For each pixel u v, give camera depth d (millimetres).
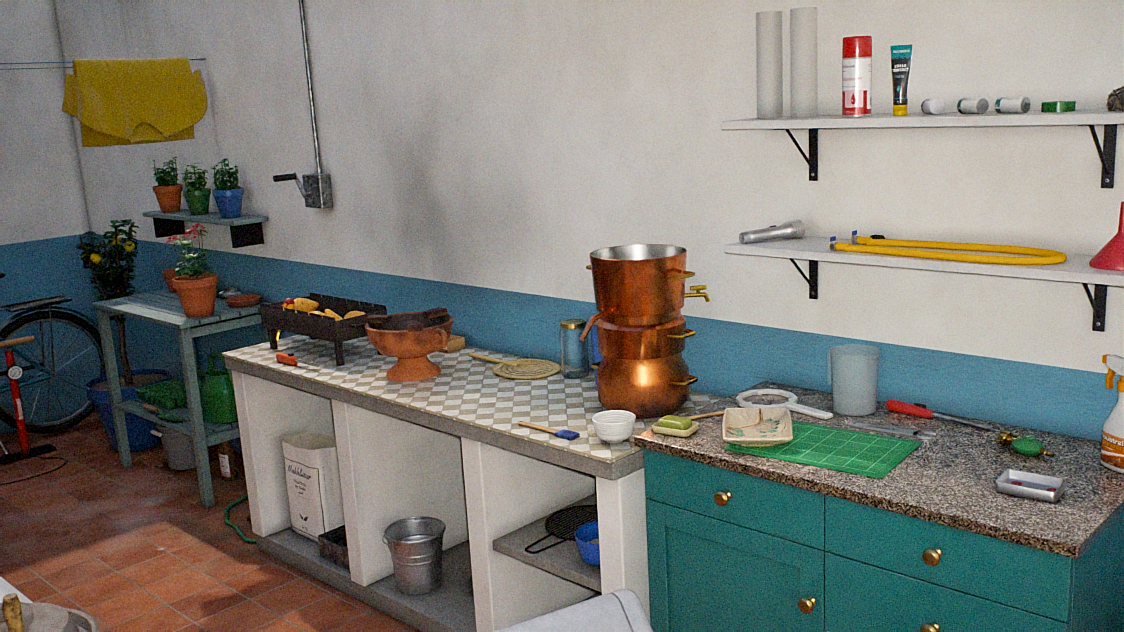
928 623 1989
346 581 3522
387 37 3615
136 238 5347
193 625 3384
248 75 4290
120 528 4203
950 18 2265
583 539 2787
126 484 4693
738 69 2661
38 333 5611
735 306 2815
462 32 3347
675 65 2794
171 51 4701
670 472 2373
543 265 3301
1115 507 1889
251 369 3626
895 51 2249
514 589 3022
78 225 5698
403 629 3286
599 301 2733
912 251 2243
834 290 2595
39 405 5658
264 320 3726
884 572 2034
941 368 2440
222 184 4368
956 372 2416
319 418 3983
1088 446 2191
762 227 2705
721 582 2343
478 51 3313
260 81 4236
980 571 1893
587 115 3047
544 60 3123
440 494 3624
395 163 3725
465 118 3419
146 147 5064
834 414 2485
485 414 2862
